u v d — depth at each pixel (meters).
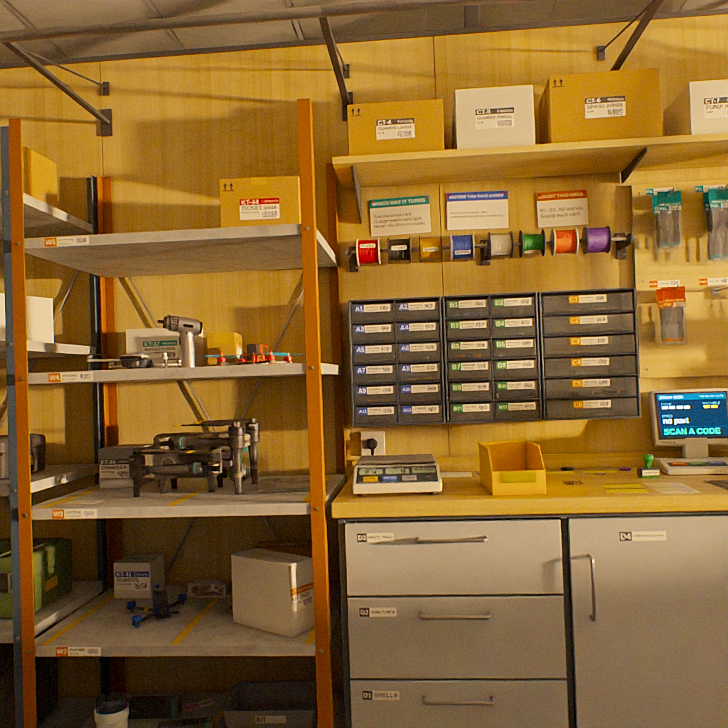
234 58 2.579
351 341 2.378
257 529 2.544
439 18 3.339
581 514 1.919
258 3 3.148
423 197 2.508
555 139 2.210
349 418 2.523
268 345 2.552
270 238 1.986
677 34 2.448
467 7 2.546
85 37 3.397
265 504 1.940
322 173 2.545
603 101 2.196
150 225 2.595
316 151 2.548
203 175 2.582
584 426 2.454
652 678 1.877
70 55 3.574
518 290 2.480
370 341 2.455
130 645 1.967
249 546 2.546
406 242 2.370
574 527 1.900
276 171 2.559
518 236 2.483
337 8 1.861
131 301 2.597
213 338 2.331
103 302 2.572
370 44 2.538
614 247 2.455
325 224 2.541
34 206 2.182
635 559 1.885
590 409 2.445
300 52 2.559
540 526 1.908
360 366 2.514
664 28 2.452
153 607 2.267
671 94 2.447
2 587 2.137
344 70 2.535
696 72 2.441
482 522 1.921
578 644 1.894
